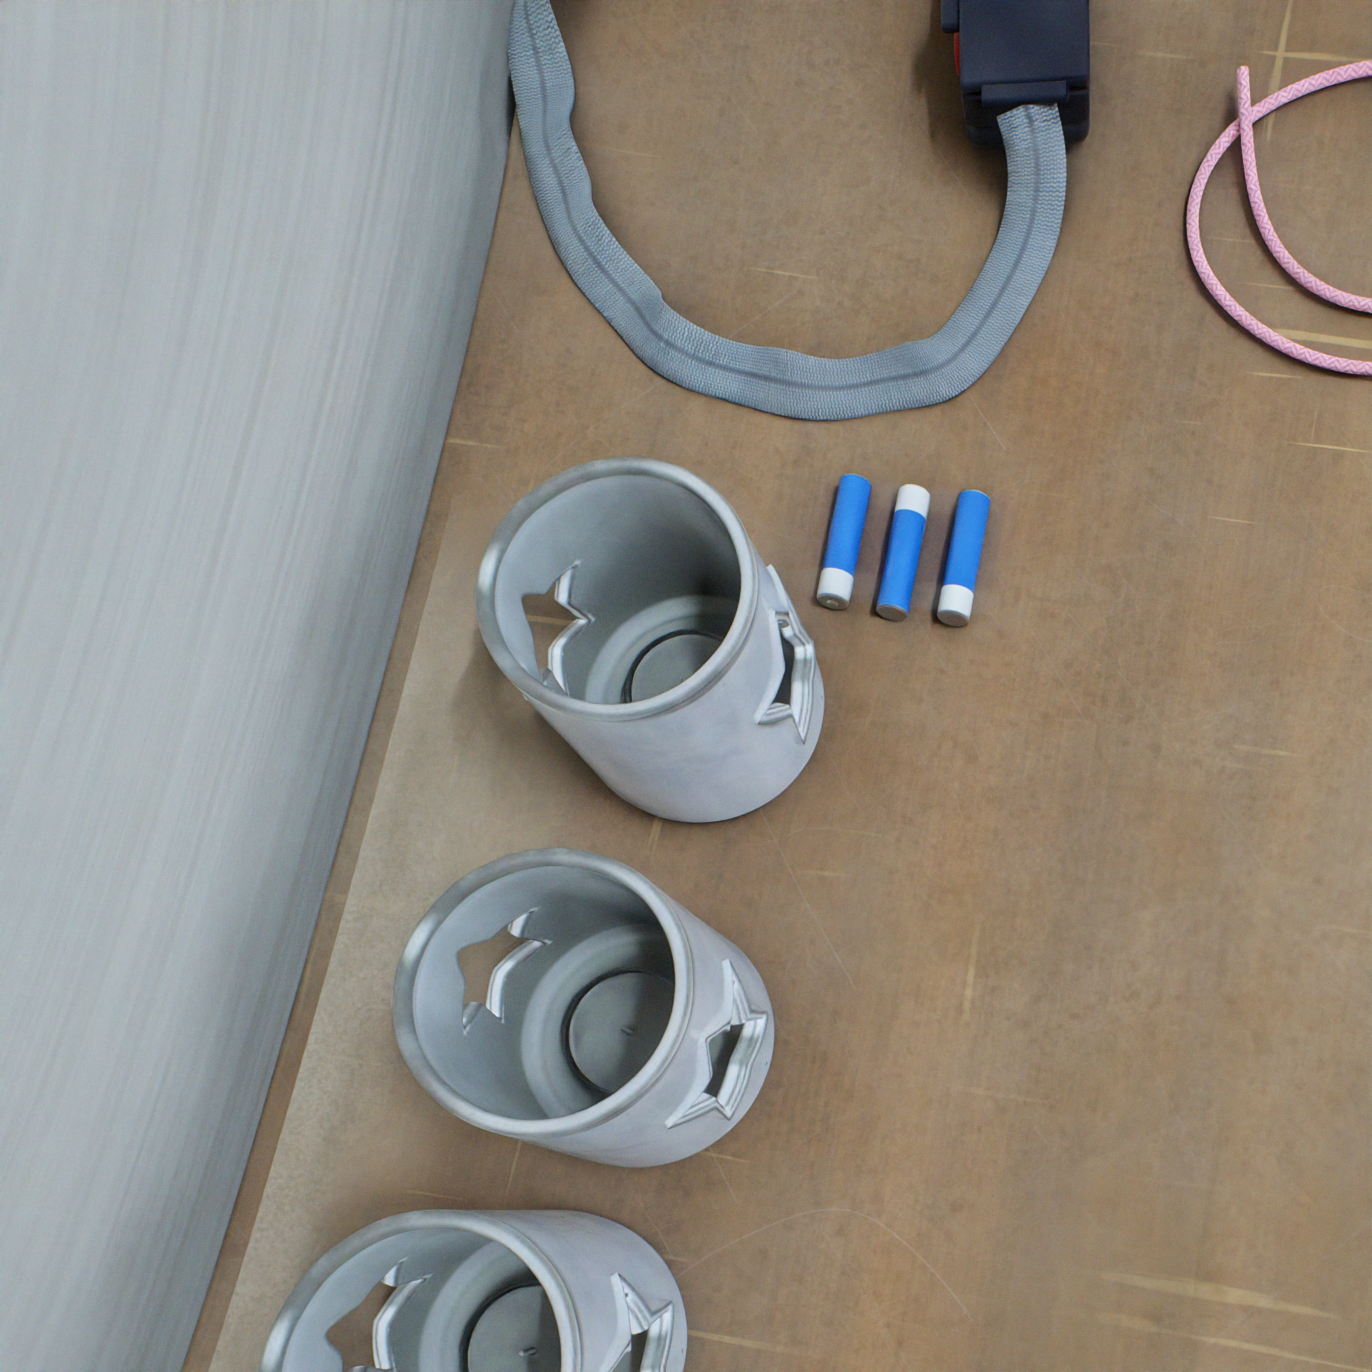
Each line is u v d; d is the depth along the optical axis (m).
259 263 0.402
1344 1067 0.404
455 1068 0.350
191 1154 0.421
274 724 0.427
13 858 0.345
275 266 0.408
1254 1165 0.400
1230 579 0.438
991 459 0.450
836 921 0.420
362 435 0.451
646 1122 0.348
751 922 0.421
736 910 0.422
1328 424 0.447
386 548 0.471
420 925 0.338
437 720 0.439
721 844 0.427
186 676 0.389
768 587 0.367
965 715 0.432
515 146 0.479
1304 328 0.454
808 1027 0.414
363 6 0.442
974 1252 0.398
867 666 0.437
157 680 0.380
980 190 0.470
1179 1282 0.394
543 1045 0.408
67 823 0.358
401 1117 0.413
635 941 0.413
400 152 0.459
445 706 0.440
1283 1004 0.409
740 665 0.357
